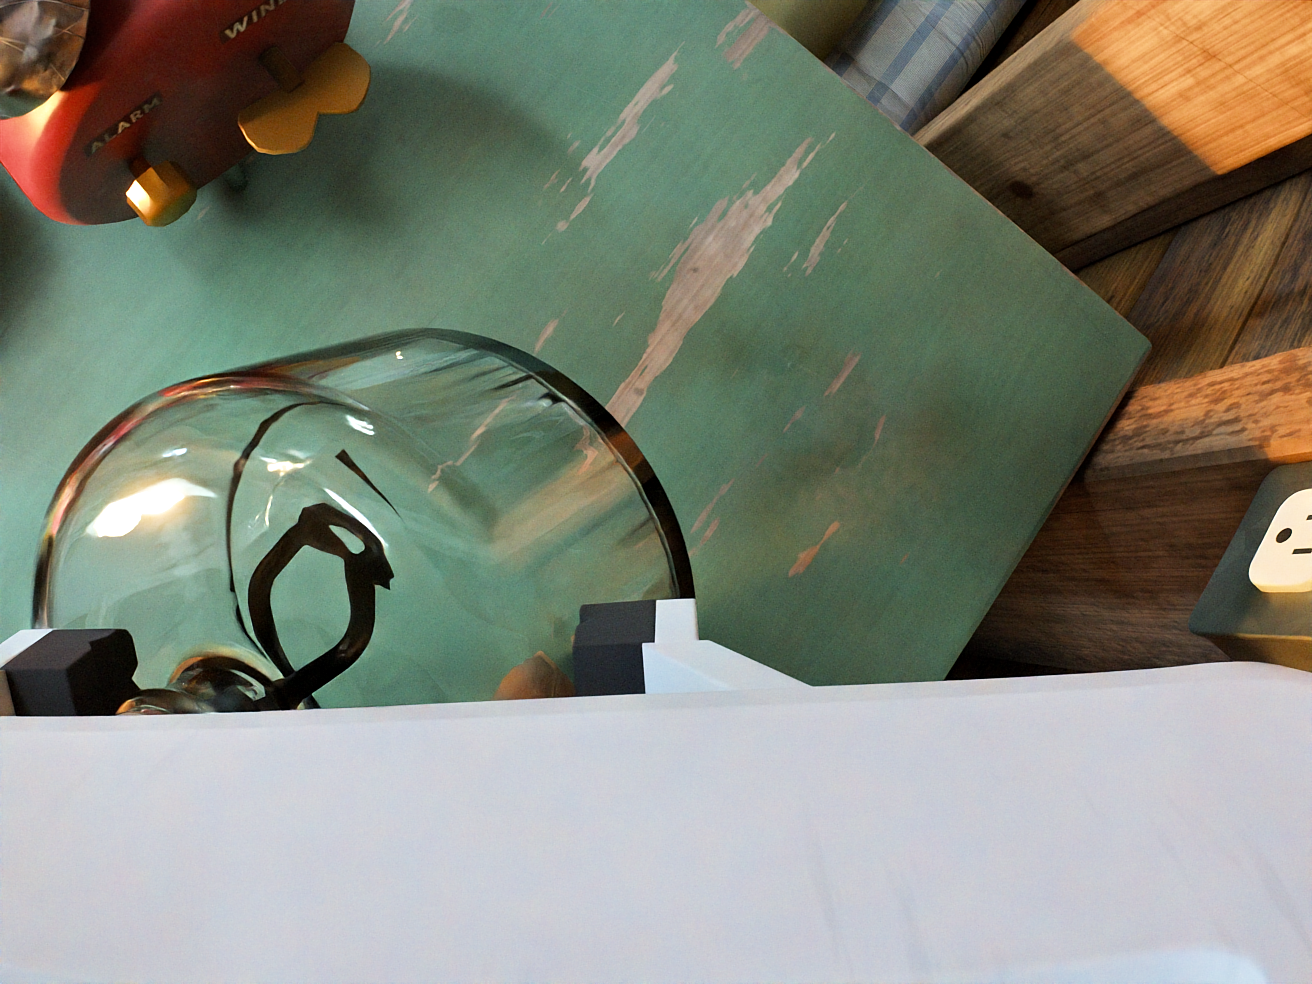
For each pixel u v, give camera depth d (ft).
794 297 1.216
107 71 0.737
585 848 0.224
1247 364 1.121
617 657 0.407
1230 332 2.231
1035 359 1.270
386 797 0.249
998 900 0.197
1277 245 2.266
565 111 1.180
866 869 0.210
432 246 1.139
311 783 0.257
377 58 1.144
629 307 1.177
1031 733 0.256
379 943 0.199
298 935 0.202
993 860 0.210
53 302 1.059
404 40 1.151
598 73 1.192
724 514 1.179
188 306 1.085
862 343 1.228
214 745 0.279
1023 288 1.274
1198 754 0.239
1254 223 2.429
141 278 1.078
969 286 1.260
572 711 0.285
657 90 1.204
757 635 1.175
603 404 1.162
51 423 1.049
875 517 1.213
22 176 0.804
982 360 1.256
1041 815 0.223
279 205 1.111
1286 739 0.239
